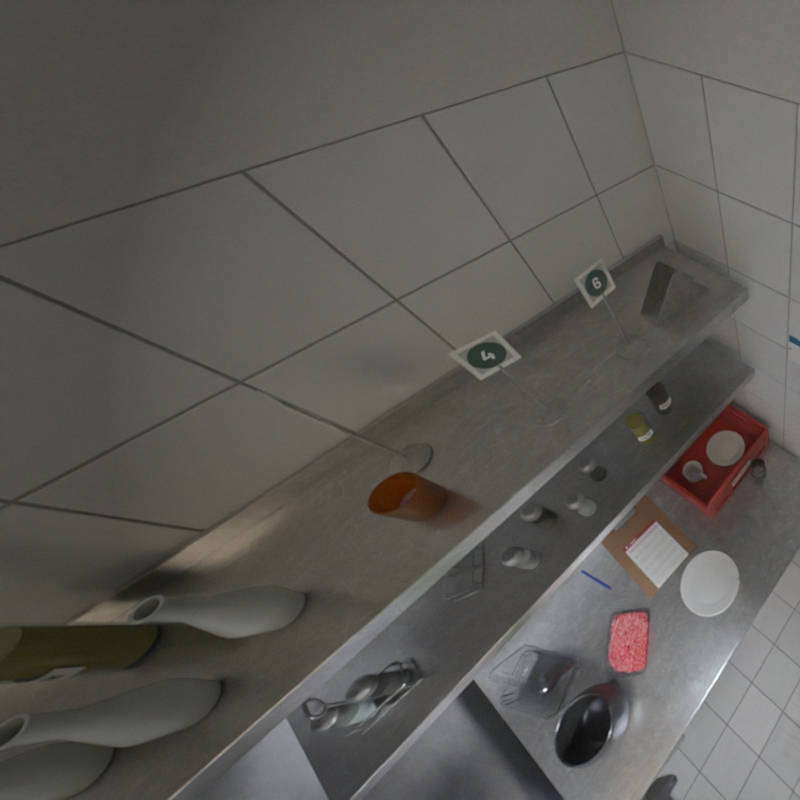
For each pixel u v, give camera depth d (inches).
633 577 51.78
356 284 20.84
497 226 25.13
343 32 16.48
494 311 27.75
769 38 20.08
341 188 18.65
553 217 27.97
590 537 34.35
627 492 36.79
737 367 45.86
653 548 53.93
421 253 22.52
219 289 17.14
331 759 25.80
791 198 26.60
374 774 25.47
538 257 28.44
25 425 14.93
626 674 45.87
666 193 34.66
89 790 15.80
